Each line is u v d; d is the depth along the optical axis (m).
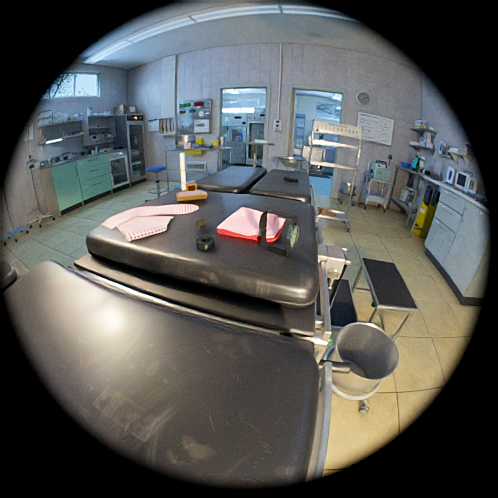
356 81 2.778
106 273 0.350
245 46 2.976
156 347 0.178
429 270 1.723
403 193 3.221
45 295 0.215
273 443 0.107
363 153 3.355
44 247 1.864
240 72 3.266
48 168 2.366
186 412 0.126
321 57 2.746
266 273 0.297
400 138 2.981
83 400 0.112
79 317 0.196
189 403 0.133
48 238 2.067
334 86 2.954
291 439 0.109
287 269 0.306
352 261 1.882
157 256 0.332
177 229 0.416
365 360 0.800
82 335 0.175
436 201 1.852
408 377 0.798
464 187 1.470
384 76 2.536
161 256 0.331
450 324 1.056
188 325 0.207
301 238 0.399
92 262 0.377
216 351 0.181
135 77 3.720
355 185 3.514
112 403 0.119
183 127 4.014
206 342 0.189
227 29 2.350
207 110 3.727
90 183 3.233
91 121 3.282
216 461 0.093
